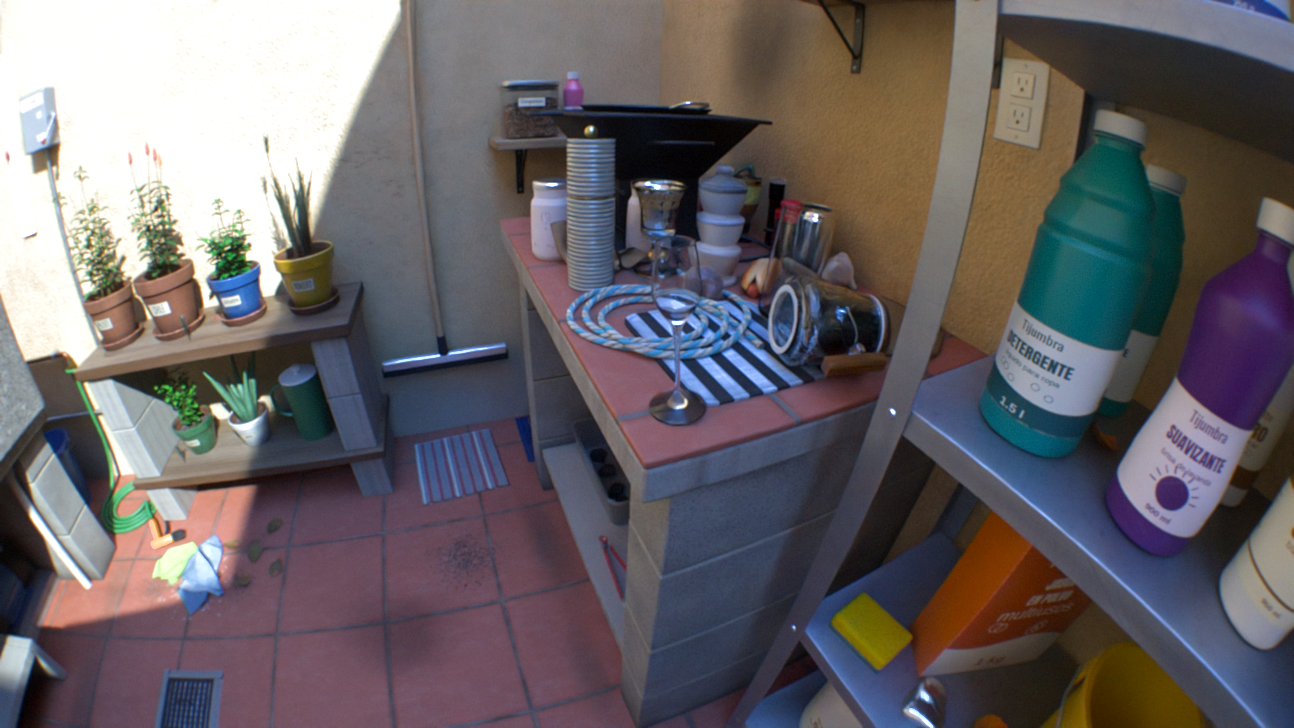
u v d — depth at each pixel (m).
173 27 0.779
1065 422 0.275
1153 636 0.148
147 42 0.758
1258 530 0.119
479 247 1.422
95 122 0.768
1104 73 0.242
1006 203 0.512
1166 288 0.265
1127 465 0.223
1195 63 0.124
